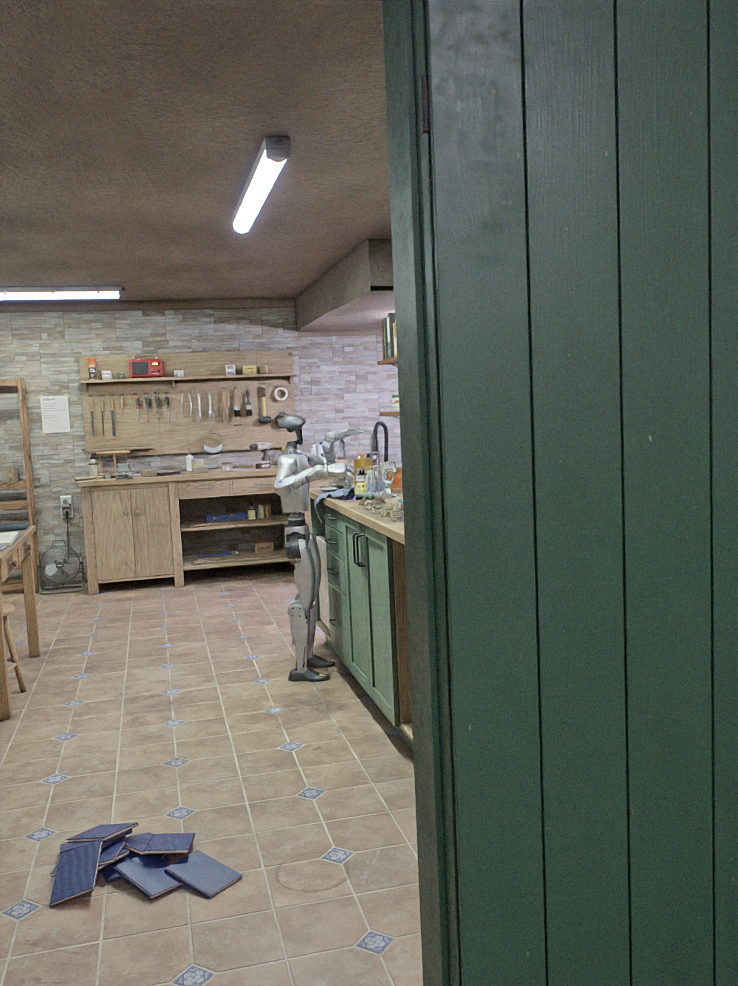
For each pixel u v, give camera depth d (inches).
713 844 54.21
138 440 283.43
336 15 83.84
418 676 60.81
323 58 93.98
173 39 87.54
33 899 96.91
